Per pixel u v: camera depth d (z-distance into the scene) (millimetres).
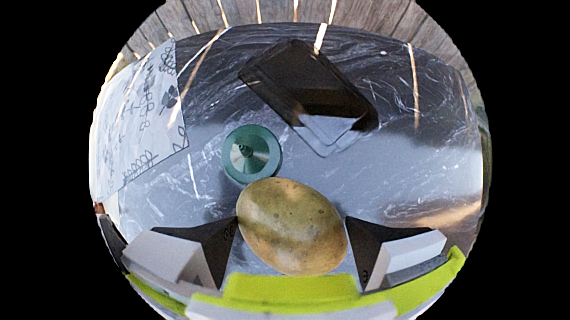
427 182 183
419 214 179
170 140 188
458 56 475
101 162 183
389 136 190
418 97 198
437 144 190
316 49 204
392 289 52
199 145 188
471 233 169
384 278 61
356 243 104
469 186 182
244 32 209
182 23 530
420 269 57
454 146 190
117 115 194
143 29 409
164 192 181
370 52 206
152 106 194
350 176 185
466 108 200
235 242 176
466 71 549
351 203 181
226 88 197
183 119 192
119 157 185
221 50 205
